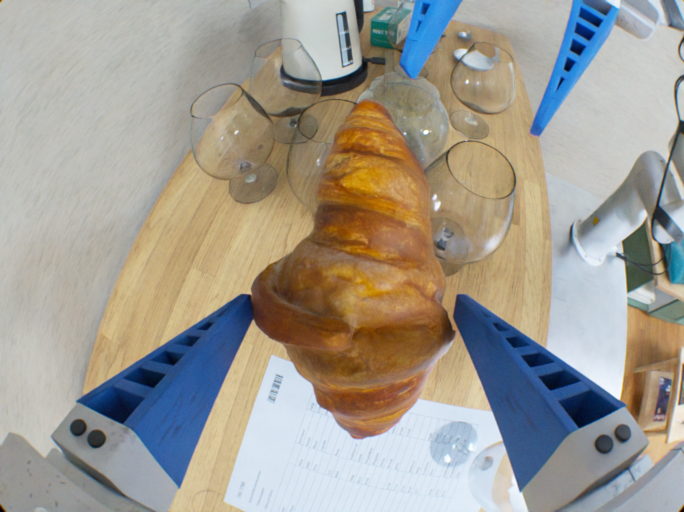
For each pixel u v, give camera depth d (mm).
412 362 84
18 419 142
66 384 261
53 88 163
